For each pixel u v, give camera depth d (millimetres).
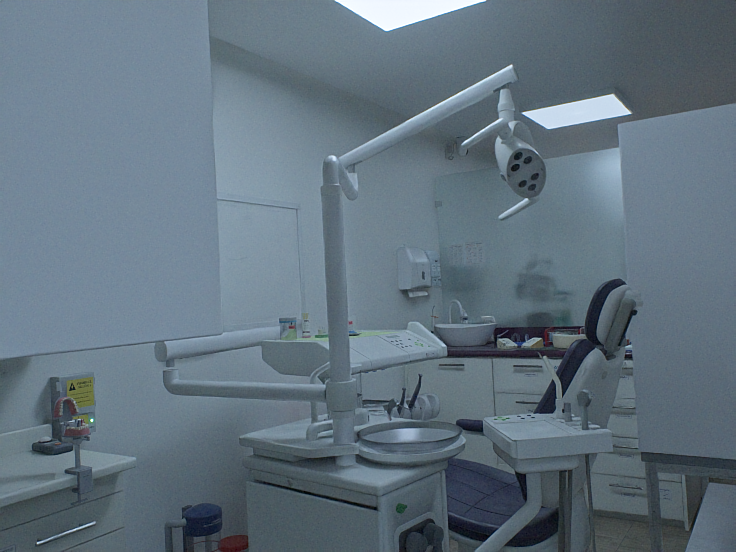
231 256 2971
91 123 219
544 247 4351
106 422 2396
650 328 2130
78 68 216
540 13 2809
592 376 1836
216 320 262
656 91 4073
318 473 1763
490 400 3936
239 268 3010
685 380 2075
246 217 3069
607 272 4132
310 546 1787
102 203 221
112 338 221
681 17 2936
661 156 2108
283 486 2065
